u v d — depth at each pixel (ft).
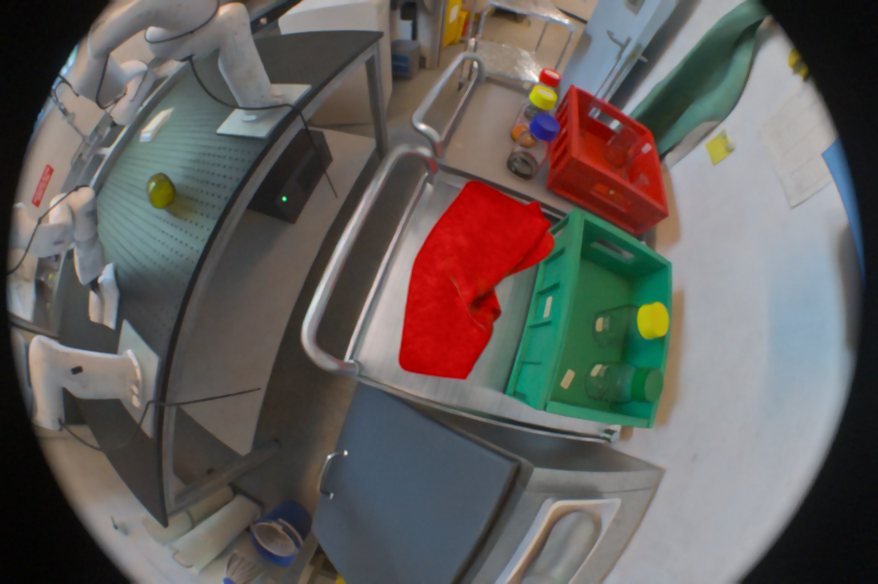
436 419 1.301
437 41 4.891
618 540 0.673
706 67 0.732
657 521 0.634
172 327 1.103
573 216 1.161
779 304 0.457
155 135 1.507
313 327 1.019
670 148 1.538
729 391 0.658
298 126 1.785
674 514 0.565
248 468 2.273
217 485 1.571
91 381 0.452
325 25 2.575
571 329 1.358
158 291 1.142
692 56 0.720
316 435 3.410
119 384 0.704
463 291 1.267
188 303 1.223
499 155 1.682
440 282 1.376
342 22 2.582
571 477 0.792
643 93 1.948
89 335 0.878
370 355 1.274
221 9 0.570
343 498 1.334
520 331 1.372
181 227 1.277
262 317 3.084
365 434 1.488
